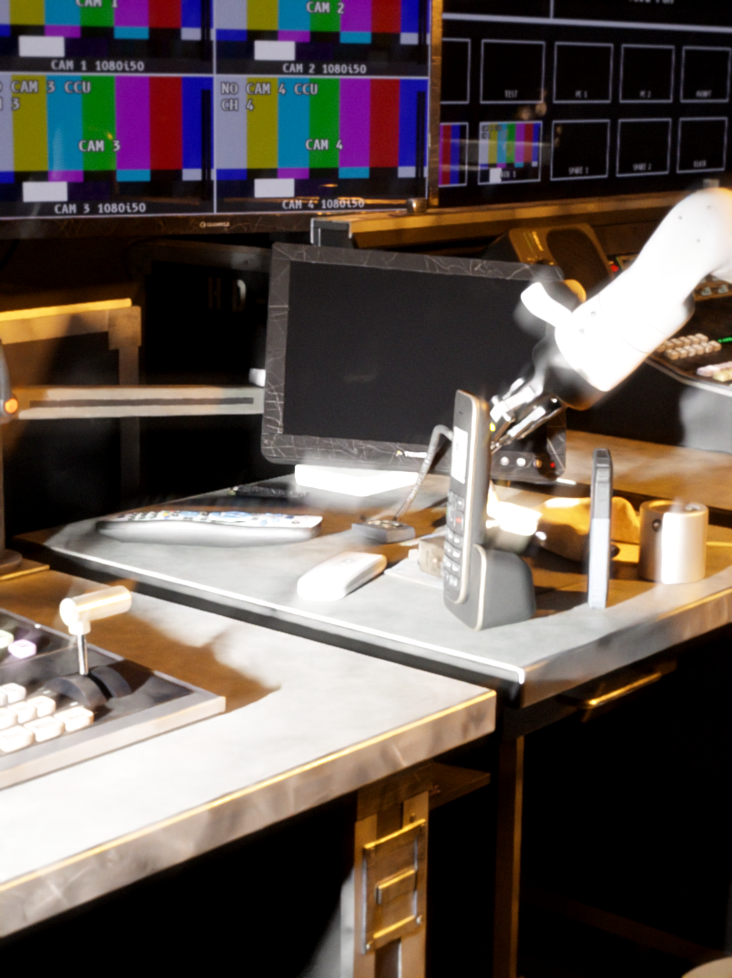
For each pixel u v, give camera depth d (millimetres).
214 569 1691
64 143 2288
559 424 1922
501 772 2079
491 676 1436
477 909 2136
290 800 1208
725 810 2031
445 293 1960
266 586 1637
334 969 1400
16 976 1667
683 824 2070
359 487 1989
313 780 1222
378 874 1374
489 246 2390
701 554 1665
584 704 1627
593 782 2142
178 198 2365
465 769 2091
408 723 1296
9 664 1333
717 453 2239
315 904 1402
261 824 1189
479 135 2925
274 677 1392
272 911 1434
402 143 2482
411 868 1405
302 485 2038
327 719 1303
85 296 2190
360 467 1893
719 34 3418
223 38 2347
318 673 1402
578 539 1717
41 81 2261
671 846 2085
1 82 2241
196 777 1193
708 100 3424
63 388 1719
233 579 1658
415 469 1894
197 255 2691
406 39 2454
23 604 1573
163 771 1202
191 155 2361
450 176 2886
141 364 2805
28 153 2272
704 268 1575
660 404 2293
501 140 2970
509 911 2103
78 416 1739
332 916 1392
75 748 1198
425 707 1330
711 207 1563
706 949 2069
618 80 3193
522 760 2071
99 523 1777
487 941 2134
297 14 2383
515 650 1464
